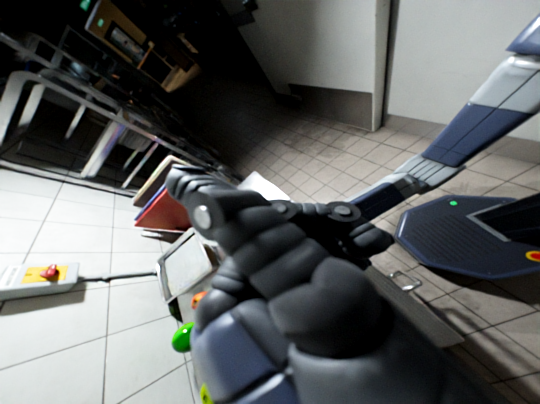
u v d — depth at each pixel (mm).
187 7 2752
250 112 2484
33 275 432
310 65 1129
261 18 1051
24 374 345
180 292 556
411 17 658
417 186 265
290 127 1893
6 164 668
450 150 259
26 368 352
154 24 4501
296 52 1109
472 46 619
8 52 1023
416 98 932
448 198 780
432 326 270
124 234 786
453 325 804
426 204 819
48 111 1296
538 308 696
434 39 671
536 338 677
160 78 6737
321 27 848
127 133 1132
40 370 360
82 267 568
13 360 351
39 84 723
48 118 1214
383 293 317
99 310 503
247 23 1259
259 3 964
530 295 716
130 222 871
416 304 288
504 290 757
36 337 392
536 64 145
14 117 991
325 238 83
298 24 918
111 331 480
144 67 6304
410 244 803
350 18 728
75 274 490
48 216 638
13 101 555
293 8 857
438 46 681
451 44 651
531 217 492
